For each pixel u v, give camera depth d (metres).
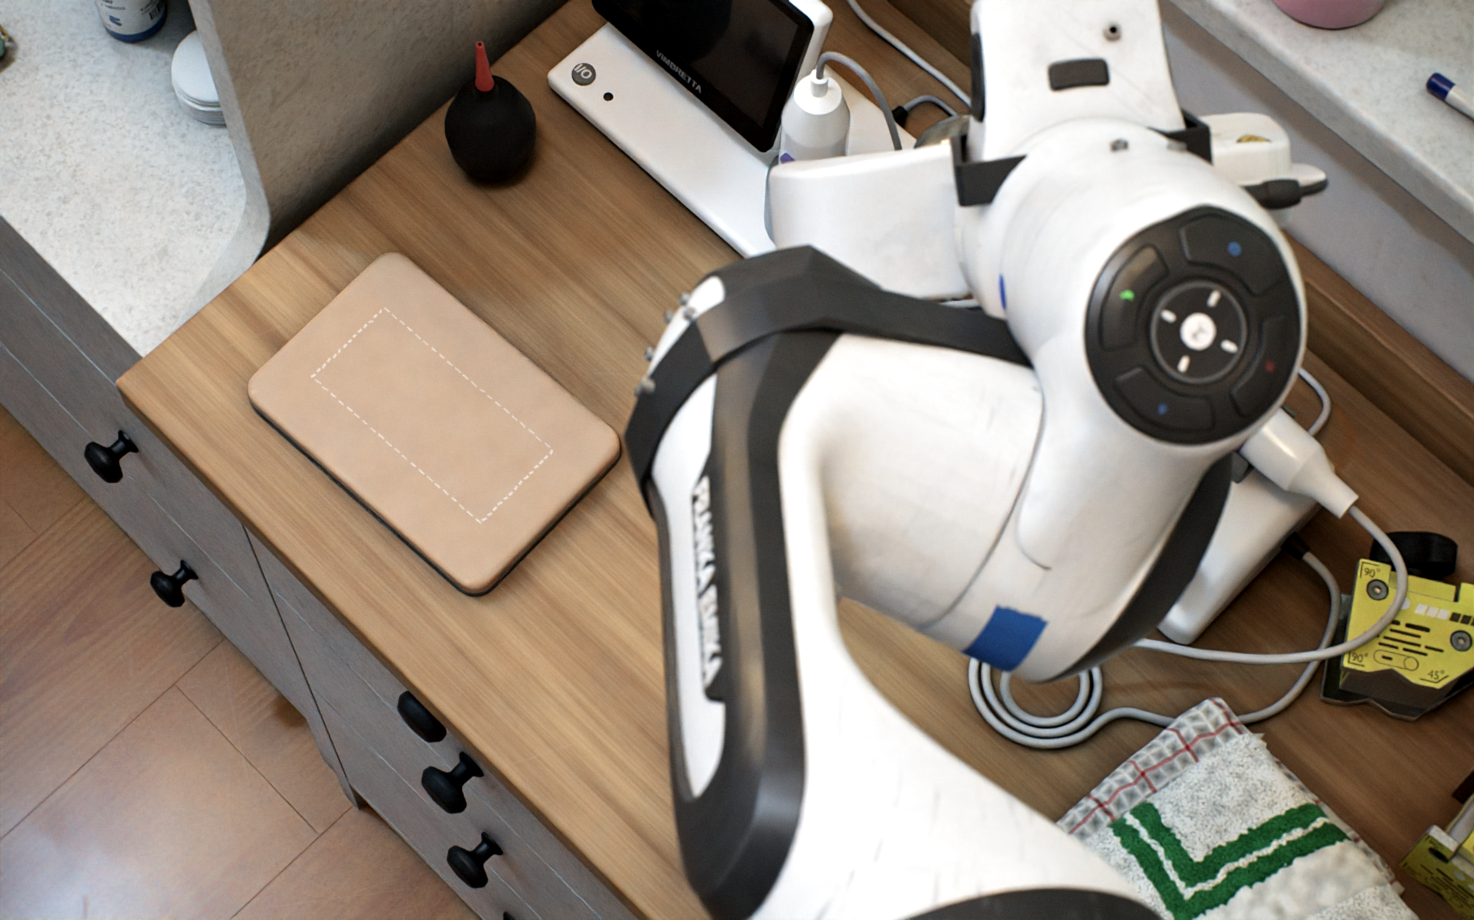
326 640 1.698
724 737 0.710
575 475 1.396
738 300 0.816
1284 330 0.784
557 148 1.492
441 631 1.376
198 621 2.281
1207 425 0.783
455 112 1.429
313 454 1.403
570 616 1.379
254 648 2.102
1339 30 1.256
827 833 0.682
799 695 0.709
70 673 2.261
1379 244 1.354
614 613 1.380
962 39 1.496
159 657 2.268
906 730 0.708
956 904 0.653
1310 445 1.314
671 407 0.820
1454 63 1.249
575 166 1.488
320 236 1.469
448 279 1.459
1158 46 0.907
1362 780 1.345
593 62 1.494
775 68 1.391
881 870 0.671
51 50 1.647
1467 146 1.230
